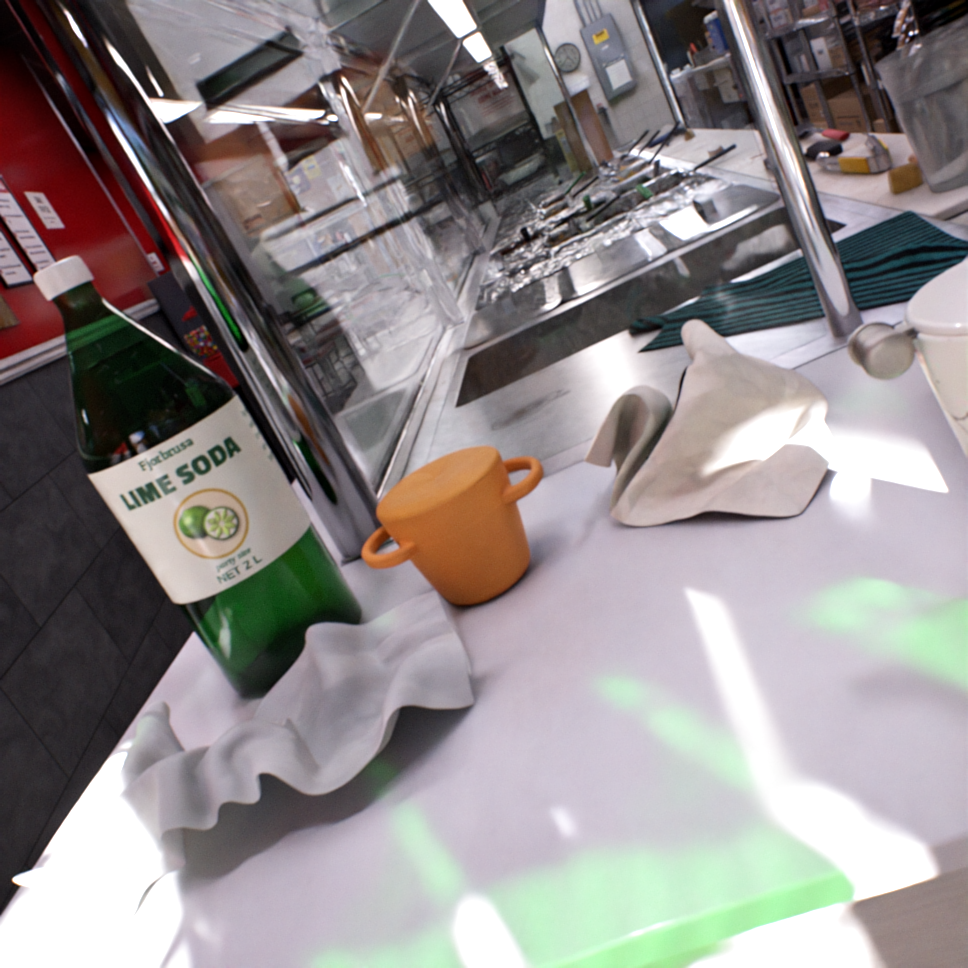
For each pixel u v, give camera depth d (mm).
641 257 1463
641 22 10454
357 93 9269
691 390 604
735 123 8510
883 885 324
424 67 3131
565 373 1078
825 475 573
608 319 1426
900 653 403
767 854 342
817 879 325
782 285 955
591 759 433
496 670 545
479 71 3786
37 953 512
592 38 10812
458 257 3008
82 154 5594
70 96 716
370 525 825
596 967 343
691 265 1394
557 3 10817
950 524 470
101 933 499
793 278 950
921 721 365
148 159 725
